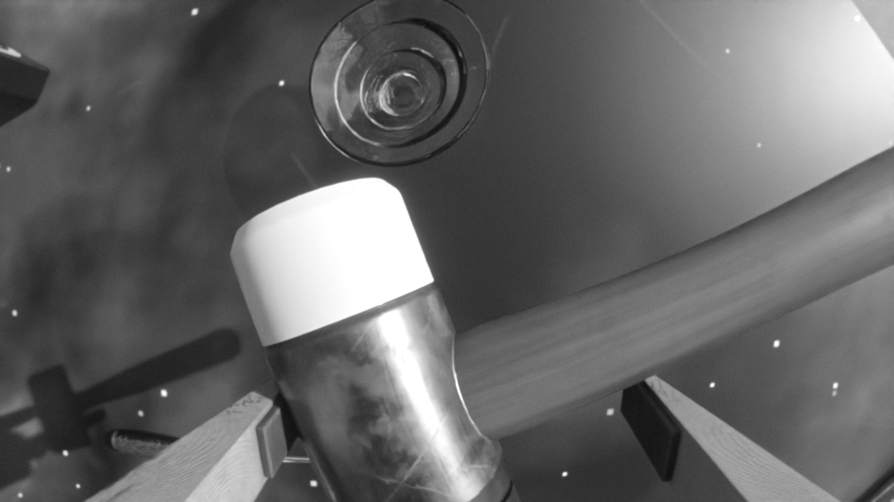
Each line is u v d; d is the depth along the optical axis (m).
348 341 0.086
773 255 0.090
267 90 0.399
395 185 0.408
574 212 0.411
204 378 0.423
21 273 0.413
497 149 0.405
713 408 0.429
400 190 0.408
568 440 0.430
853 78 0.397
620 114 0.403
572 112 0.402
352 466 0.087
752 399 0.429
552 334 0.095
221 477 0.070
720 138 0.404
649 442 0.095
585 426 0.429
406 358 0.089
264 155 0.404
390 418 0.087
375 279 0.090
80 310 0.417
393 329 0.089
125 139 0.401
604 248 0.414
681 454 0.083
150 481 0.061
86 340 0.420
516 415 0.096
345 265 0.088
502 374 0.095
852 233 0.087
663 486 0.437
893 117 0.401
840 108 0.401
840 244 0.087
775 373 0.426
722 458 0.071
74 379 0.424
